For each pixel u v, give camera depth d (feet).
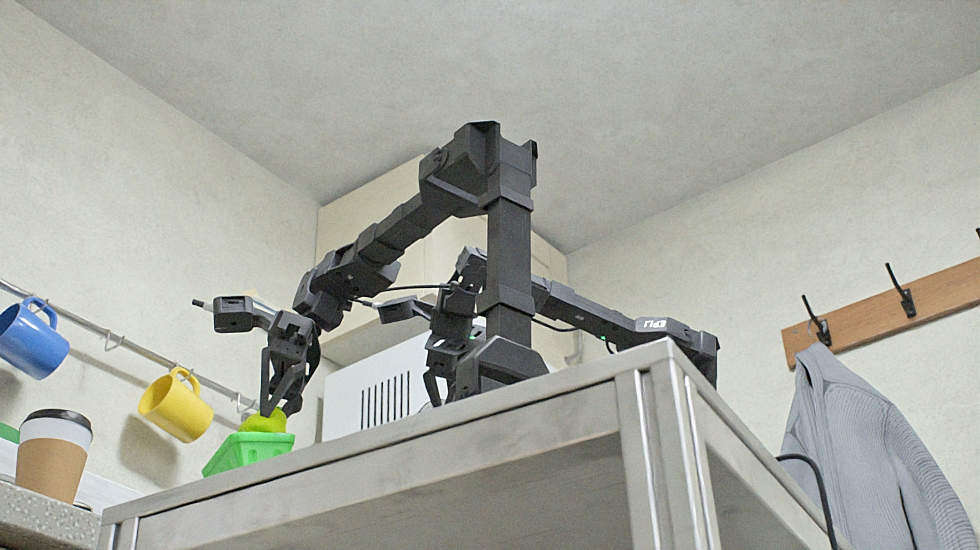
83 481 3.916
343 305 4.753
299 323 4.411
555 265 8.834
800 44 7.329
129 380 6.452
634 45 7.287
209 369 6.982
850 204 7.733
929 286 7.055
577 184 8.415
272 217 8.012
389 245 4.504
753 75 7.545
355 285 4.682
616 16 7.081
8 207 6.224
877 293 7.321
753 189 8.289
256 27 7.056
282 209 8.136
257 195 7.970
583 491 2.930
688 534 2.185
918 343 7.005
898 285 6.994
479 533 3.136
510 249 3.781
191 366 6.872
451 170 4.055
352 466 2.688
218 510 2.835
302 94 7.549
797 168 8.131
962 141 7.423
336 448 2.731
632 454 2.327
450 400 4.981
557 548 3.245
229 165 7.847
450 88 7.550
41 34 6.894
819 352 7.101
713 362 5.152
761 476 2.765
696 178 8.404
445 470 2.549
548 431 2.463
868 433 6.696
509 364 3.540
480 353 3.489
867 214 7.619
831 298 7.509
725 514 2.766
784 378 7.463
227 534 2.782
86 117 6.938
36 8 6.873
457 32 7.145
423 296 7.318
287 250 8.010
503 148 3.963
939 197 7.349
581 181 8.388
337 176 8.248
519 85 7.548
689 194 8.556
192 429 6.225
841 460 6.627
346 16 7.007
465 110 7.727
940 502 6.357
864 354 7.192
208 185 7.598
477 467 2.512
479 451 2.528
